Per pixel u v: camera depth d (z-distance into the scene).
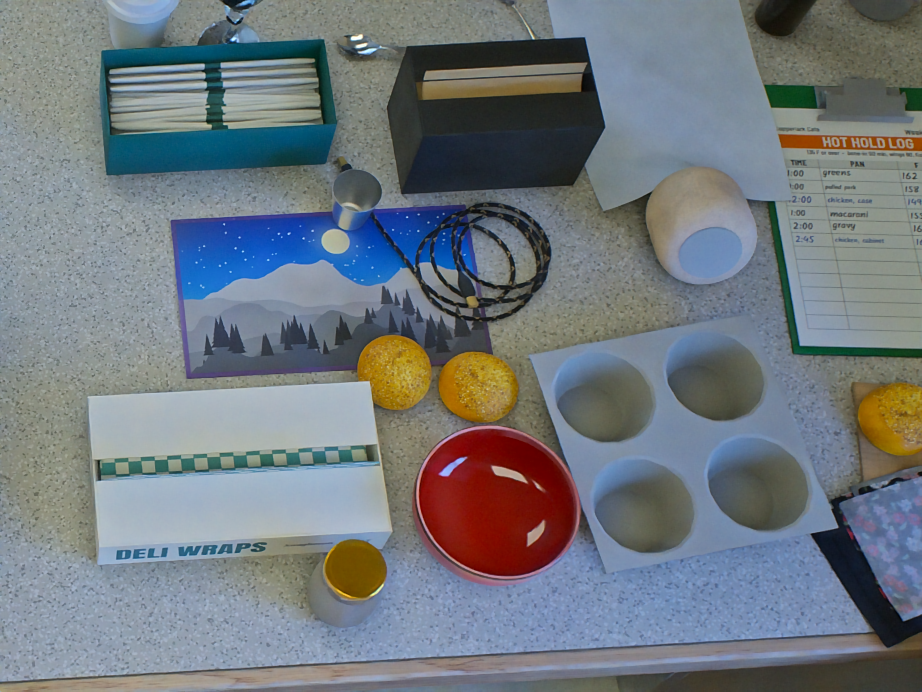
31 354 1.650
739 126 1.751
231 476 1.542
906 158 1.730
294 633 1.533
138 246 1.699
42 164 1.739
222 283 1.678
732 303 1.668
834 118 1.746
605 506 1.579
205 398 1.575
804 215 1.703
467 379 1.597
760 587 1.548
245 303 1.669
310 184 1.727
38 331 1.660
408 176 1.689
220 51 1.718
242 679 1.516
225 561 1.561
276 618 1.539
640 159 1.734
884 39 1.796
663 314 1.663
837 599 1.542
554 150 1.659
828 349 1.643
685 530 1.531
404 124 1.692
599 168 1.731
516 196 1.720
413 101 1.651
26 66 1.789
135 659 1.524
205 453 1.553
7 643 1.531
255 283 1.678
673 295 1.672
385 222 1.705
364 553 1.475
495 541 1.545
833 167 1.726
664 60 1.786
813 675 1.777
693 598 1.544
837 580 1.550
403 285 1.676
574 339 1.653
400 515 1.579
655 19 1.808
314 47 1.721
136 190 1.726
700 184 1.611
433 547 1.495
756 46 1.794
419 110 1.633
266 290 1.674
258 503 1.532
